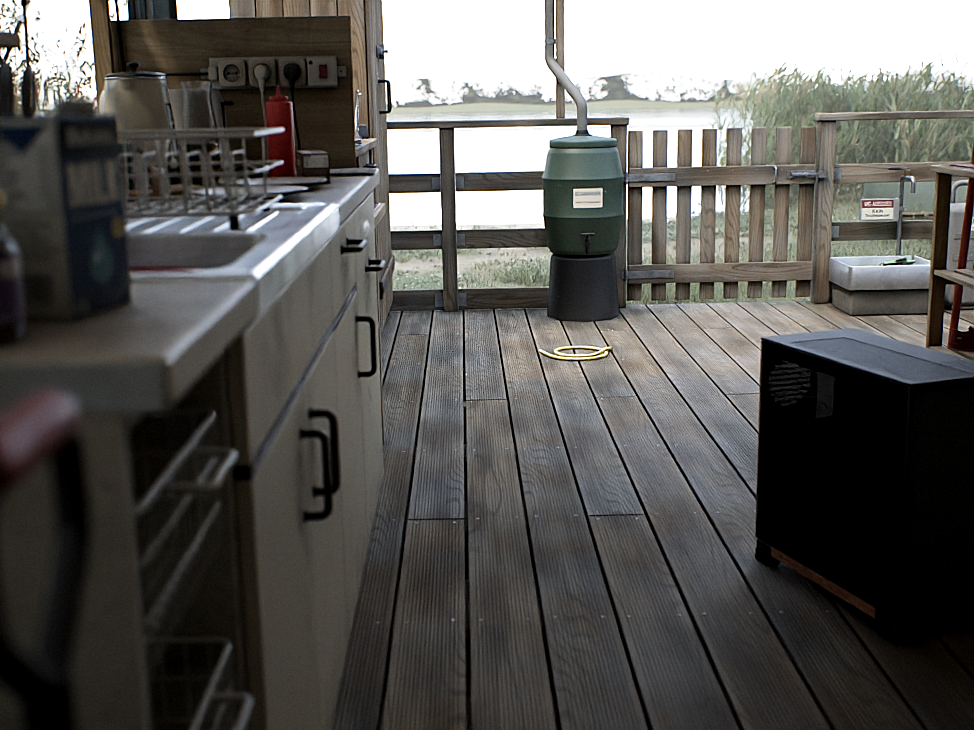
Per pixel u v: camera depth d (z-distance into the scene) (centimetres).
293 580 147.5
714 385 433.9
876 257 585.1
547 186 554.9
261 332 128.4
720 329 535.5
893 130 1717.0
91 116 97.1
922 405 220.7
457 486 327.4
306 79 285.1
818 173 579.9
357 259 245.9
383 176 537.3
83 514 55.1
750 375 448.6
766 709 206.7
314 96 288.9
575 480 335.9
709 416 392.8
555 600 252.6
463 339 538.9
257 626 124.1
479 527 296.4
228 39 285.9
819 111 1732.3
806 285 595.0
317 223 166.6
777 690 213.1
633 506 309.1
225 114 279.2
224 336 100.5
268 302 123.4
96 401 81.7
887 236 590.8
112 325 93.5
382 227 523.1
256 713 126.1
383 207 348.3
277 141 254.6
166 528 95.6
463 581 263.4
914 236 591.0
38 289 95.7
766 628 237.7
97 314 98.4
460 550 281.4
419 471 341.1
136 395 81.7
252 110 289.3
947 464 225.3
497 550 281.2
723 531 290.5
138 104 242.8
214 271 120.1
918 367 232.1
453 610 248.7
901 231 586.3
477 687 216.4
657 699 210.8
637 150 579.9
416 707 209.5
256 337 125.3
